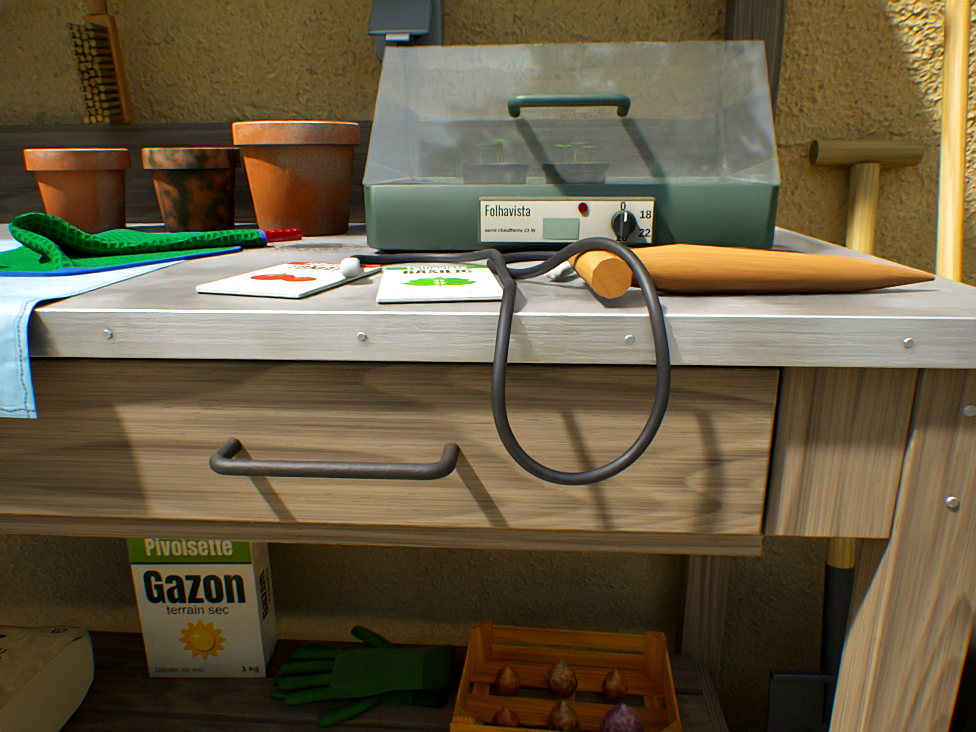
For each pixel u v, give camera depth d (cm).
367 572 116.2
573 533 47.3
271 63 95.0
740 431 43.7
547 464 45.2
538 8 91.1
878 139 92.8
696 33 90.7
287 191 78.2
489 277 50.2
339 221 82.3
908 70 90.3
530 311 41.7
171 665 104.5
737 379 42.8
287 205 78.8
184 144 95.4
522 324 41.5
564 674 98.9
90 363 45.2
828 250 67.3
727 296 45.8
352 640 120.1
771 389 42.9
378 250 68.7
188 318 42.7
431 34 88.9
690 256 44.7
